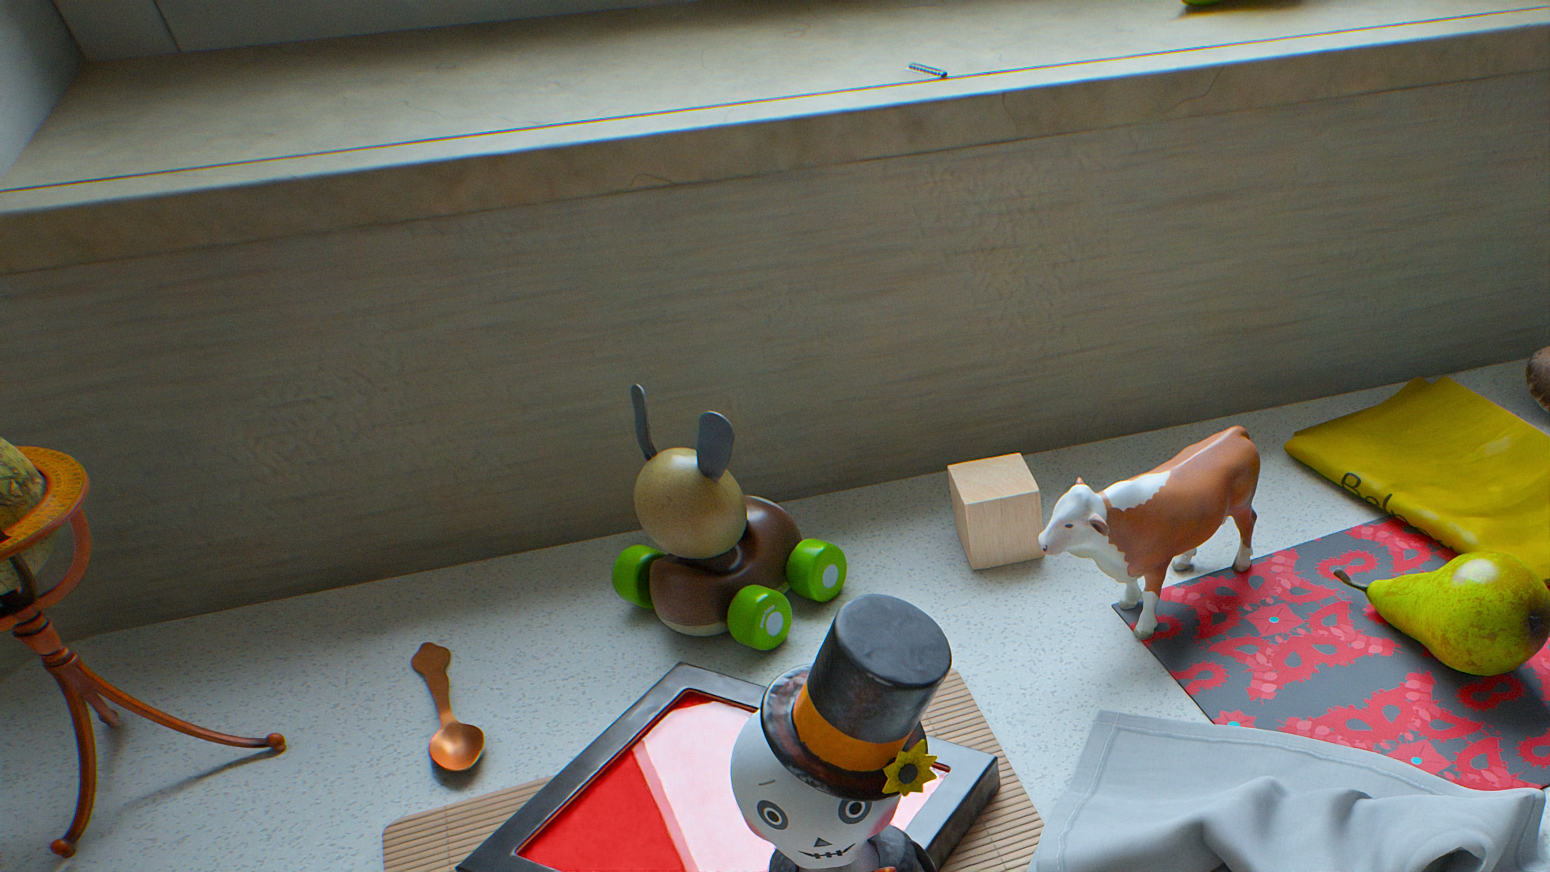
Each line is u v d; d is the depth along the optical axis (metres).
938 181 0.643
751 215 0.624
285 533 0.655
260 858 0.507
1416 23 0.668
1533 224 0.784
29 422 0.580
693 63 0.631
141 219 0.518
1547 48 0.675
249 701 0.575
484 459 0.663
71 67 0.625
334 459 0.637
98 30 0.636
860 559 0.649
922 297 0.683
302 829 0.518
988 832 0.508
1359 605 0.615
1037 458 0.717
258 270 0.569
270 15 0.655
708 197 0.612
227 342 0.585
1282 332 0.776
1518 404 0.755
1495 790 0.525
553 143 0.551
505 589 0.634
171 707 0.573
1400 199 0.740
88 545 0.467
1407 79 0.661
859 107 0.582
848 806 0.272
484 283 0.604
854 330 0.683
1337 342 0.795
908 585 0.633
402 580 0.640
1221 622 0.607
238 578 0.663
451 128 0.566
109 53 0.644
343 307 0.591
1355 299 0.778
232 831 0.518
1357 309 0.783
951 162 0.639
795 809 0.270
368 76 0.621
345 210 0.540
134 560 0.639
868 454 0.738
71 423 0.586
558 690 0.579
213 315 0.575
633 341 0.647
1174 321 0.746
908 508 0.682
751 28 0.673
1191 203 0.698
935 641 0.256
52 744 0.556
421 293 0.598
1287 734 0.548
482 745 0.542
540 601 0.627
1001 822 0.512
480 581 0.639
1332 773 0.531
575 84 0.609
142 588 0.650
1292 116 0.683
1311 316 0.776
